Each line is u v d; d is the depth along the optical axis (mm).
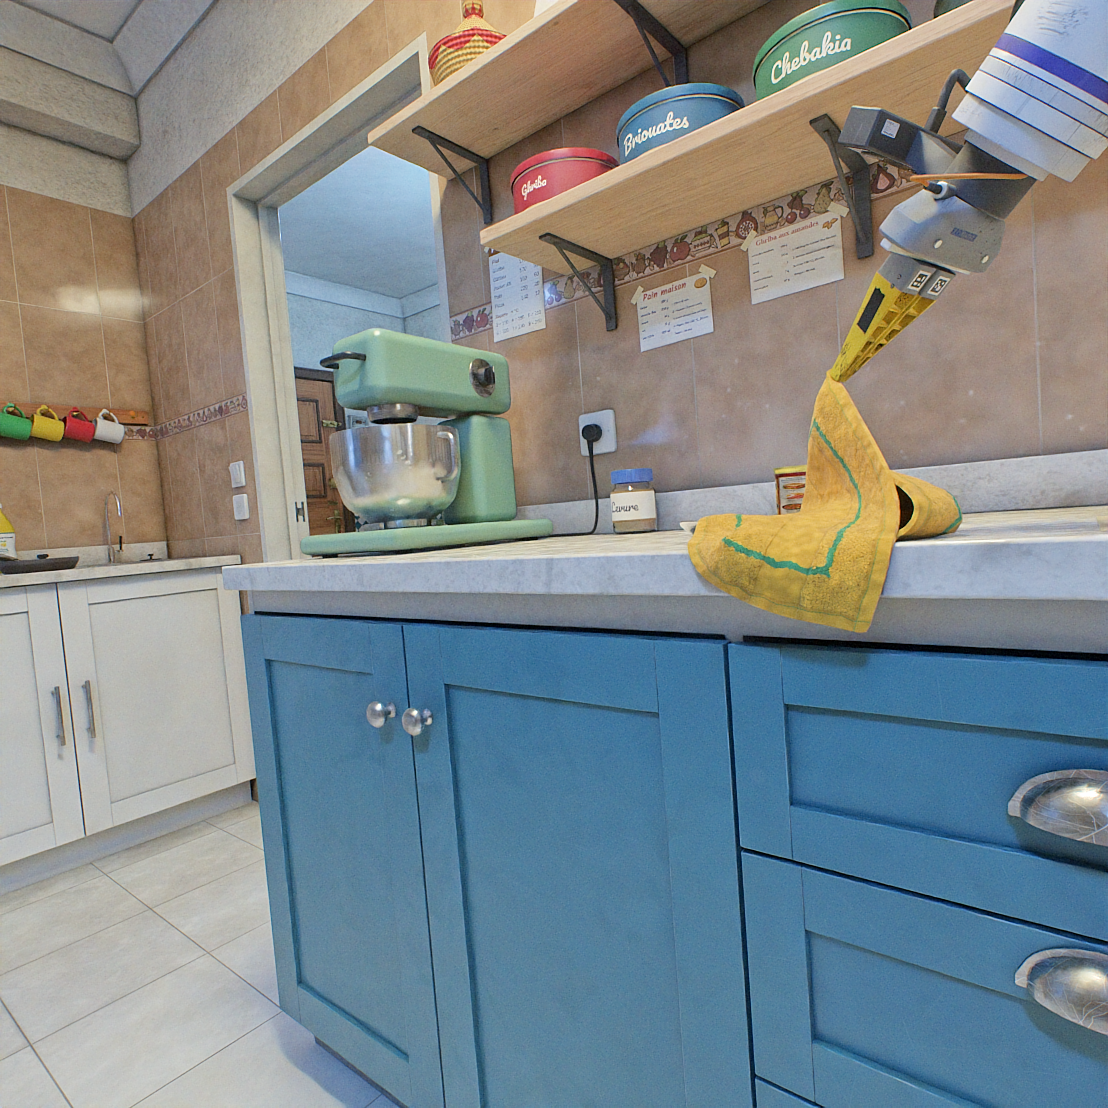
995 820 488
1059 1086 478
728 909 621
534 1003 805
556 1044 788
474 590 763
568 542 1024
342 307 4998
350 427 4999
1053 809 441
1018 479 919
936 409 990
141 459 2673
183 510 2613
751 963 612
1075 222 873
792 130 904
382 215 3879
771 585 528
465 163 1494
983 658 480
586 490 1399
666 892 672
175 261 2468
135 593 2118
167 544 2735
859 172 1019
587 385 1374
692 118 972
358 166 3346
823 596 507
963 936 501
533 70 1204
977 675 480
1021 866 473
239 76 2088
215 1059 1233
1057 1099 479
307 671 1059
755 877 601
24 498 2386
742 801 603
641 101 995
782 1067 601
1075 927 457
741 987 620
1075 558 421
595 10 1073
